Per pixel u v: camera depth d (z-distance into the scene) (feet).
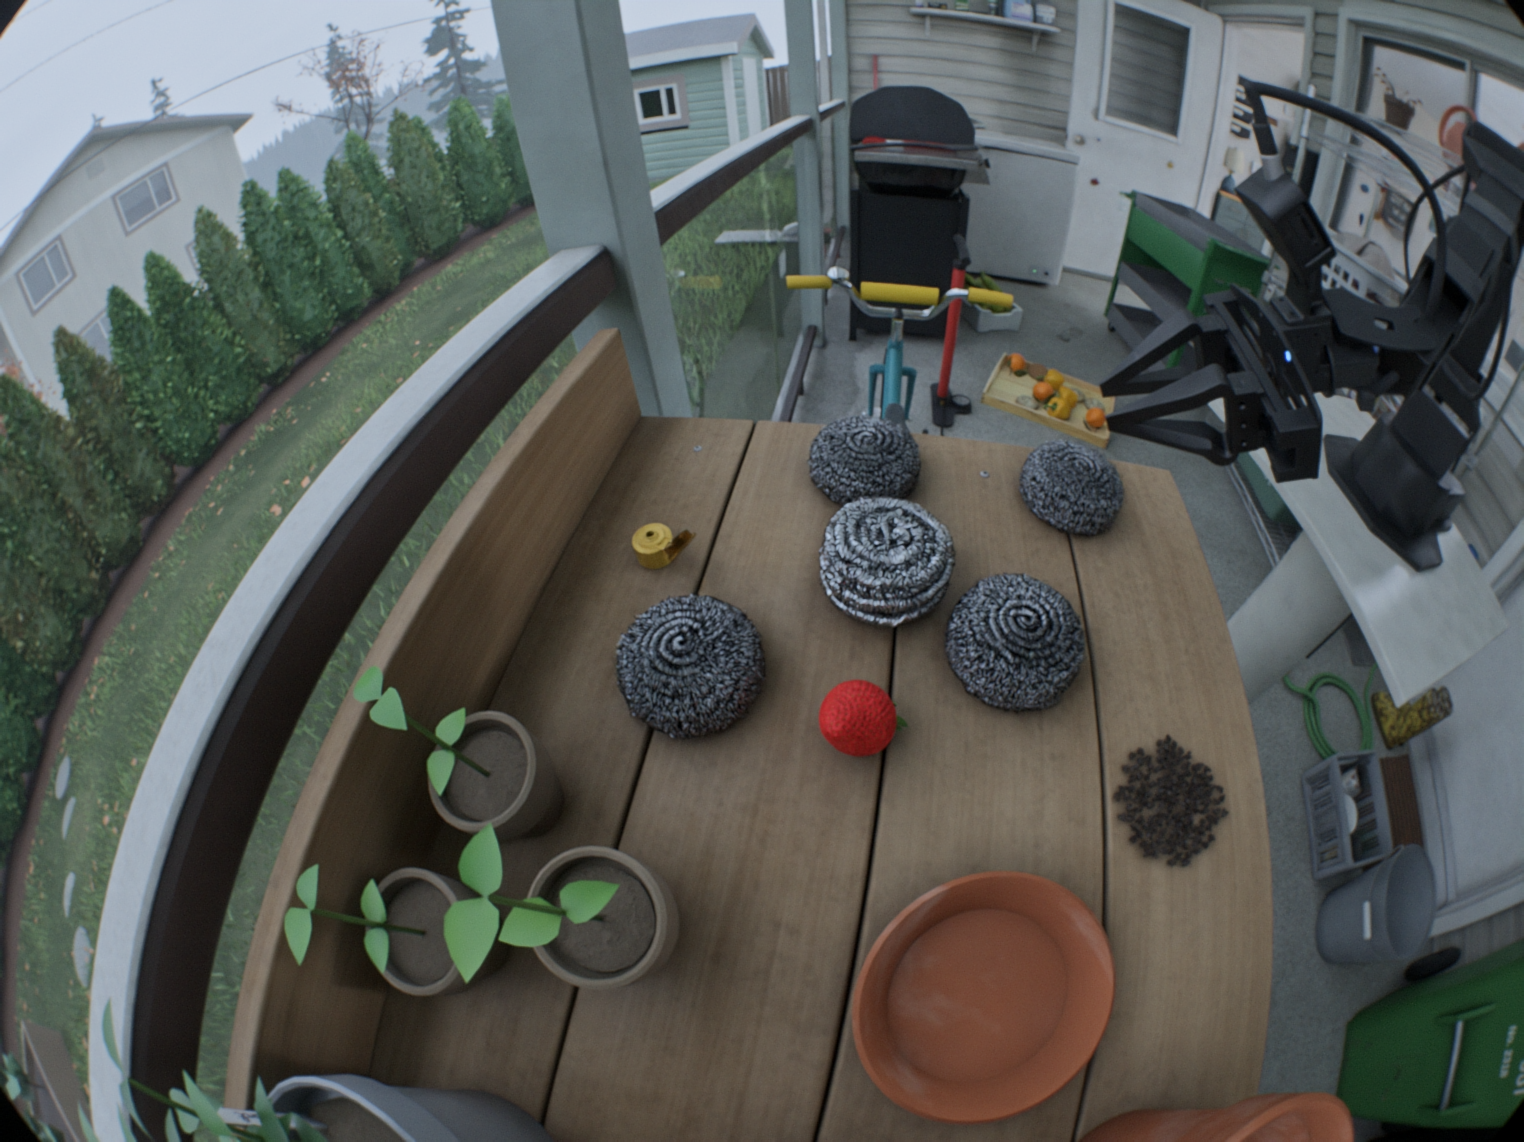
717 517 1.238
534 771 0.693
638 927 0.577
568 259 1.400
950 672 0.945
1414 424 0.836
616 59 1.104
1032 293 8.344
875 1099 0.497
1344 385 0.552
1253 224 6.560
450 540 0.843
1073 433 5.603
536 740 0.759
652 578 1.136
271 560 0.674
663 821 0.810
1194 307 4.877
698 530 1.215
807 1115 0.489
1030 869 0.702
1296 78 3.807
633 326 1.706
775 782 0.844
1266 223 0.459
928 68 7.092
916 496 1.236
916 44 6.744
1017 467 1.282
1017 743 0.843
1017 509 1.190
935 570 0.925
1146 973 0.544
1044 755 0.822
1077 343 7.109
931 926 0.650
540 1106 0.486
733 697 0.865
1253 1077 0.333
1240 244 4.520
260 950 0.379
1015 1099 0.422
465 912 0.337
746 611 0.980
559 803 0.803
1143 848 0.683
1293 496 1.108
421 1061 0.504
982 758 0.834
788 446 1.383
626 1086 0.523
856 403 6.189
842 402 6.217
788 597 1.081
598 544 1.212
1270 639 1.627
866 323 6.979
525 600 1.061
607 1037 0.576
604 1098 0.506
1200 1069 0.392
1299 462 0.539
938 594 0.980
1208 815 0.679
